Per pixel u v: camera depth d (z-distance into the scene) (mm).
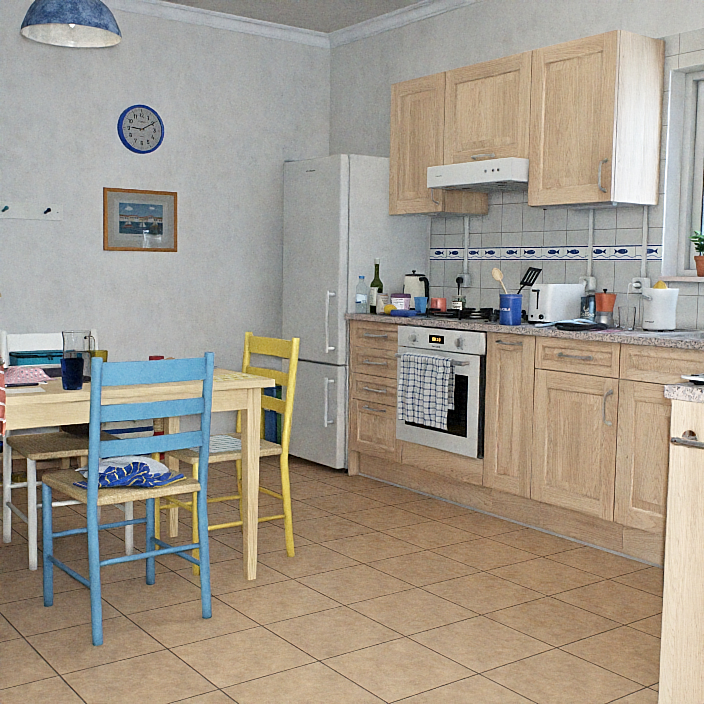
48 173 5192
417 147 5028
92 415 2781
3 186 5056
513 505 4312
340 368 5180
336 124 6198
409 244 5398
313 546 3898
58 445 3657
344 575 3534
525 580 3507
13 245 5112
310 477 5188
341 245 5117
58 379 3303
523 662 2770
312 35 6091
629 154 4062
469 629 3019
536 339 4070
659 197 4204
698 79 4158
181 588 3366
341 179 5083
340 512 4450
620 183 4042
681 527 2035
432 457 4660
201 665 2717
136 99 5458
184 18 5575
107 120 5366
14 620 3040
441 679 2647
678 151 4214
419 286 5195
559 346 3967
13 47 5029
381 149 5823
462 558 3765
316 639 2920
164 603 3213
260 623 3045
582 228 4563
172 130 5605
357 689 2576
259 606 3198
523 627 3043
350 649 2847
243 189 5920
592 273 4525
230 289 5923
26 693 2523
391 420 4926
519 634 2984
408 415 4619
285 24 5920
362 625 3040
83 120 5284
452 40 5265
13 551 3771
